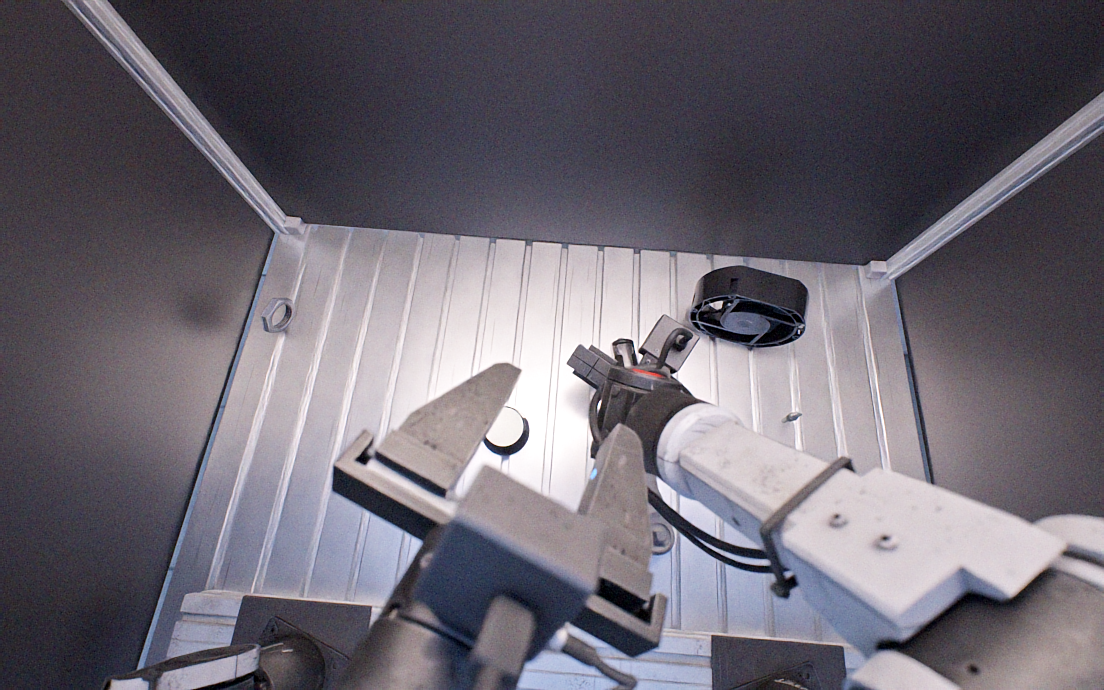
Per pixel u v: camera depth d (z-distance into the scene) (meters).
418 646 0.150
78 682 0.431
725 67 0.403
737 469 0.236
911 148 0.468
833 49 0.381
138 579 0.487
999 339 0.494
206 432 0.566
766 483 0.218
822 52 0.384
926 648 0.143
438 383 0.600
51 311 0.384
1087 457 0.405
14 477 0.366
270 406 0.587
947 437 0.549
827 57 0.388
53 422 0.392
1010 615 0.138
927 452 0.577
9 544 0.367
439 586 0.134
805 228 0.598
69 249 0.394
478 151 0.517
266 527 0.541
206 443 0.567
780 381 0.608
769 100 0.430
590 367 0.503
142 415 0.476
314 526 0.543
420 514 0.192
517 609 0.126
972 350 0.525
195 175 0.519
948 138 0.453
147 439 0.484
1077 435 0.414
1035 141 0.449
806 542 0.179
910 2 0.345
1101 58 0.372
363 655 0.153
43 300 0.377
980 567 0.144
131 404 0.463
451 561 0.128
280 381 0.598
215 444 0.571
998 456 0.485
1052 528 0.156
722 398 0.599
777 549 0.208
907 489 0.180
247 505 0.549
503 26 0.385
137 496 0.478
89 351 0.417
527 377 0.605
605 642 0.206
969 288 0.535
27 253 0.363
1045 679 0.123
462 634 0.154
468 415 0.228
